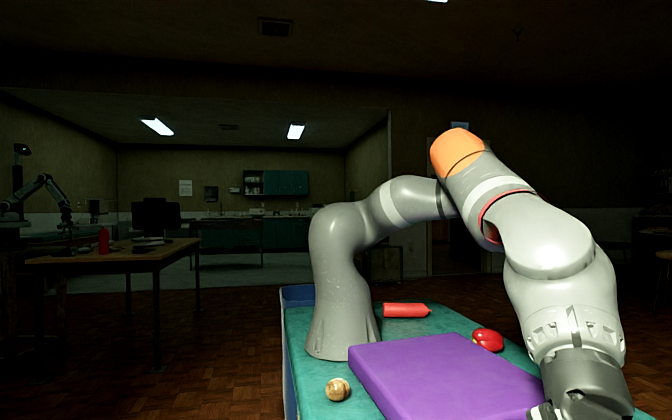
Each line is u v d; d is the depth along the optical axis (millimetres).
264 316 3427
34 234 5051
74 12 3437
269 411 1793
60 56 4284
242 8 3389
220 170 8873
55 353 2553
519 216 474
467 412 614
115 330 3037
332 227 978
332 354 971
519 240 445
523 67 4854
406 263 5245
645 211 5930
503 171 645
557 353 369
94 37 3929
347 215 1001
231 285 4864
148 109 5638
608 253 6048
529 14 3521
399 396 672
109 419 1734
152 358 2453
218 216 8830
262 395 1951
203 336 2883
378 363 820
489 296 4092
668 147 5997
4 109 4799
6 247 2268
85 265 2175
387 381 732
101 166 7595
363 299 1020
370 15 3531
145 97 4584
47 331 3025
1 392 2006
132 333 2960
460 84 5431
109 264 2204
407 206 871
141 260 2243
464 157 696
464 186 670
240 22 3643
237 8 3388
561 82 5443
